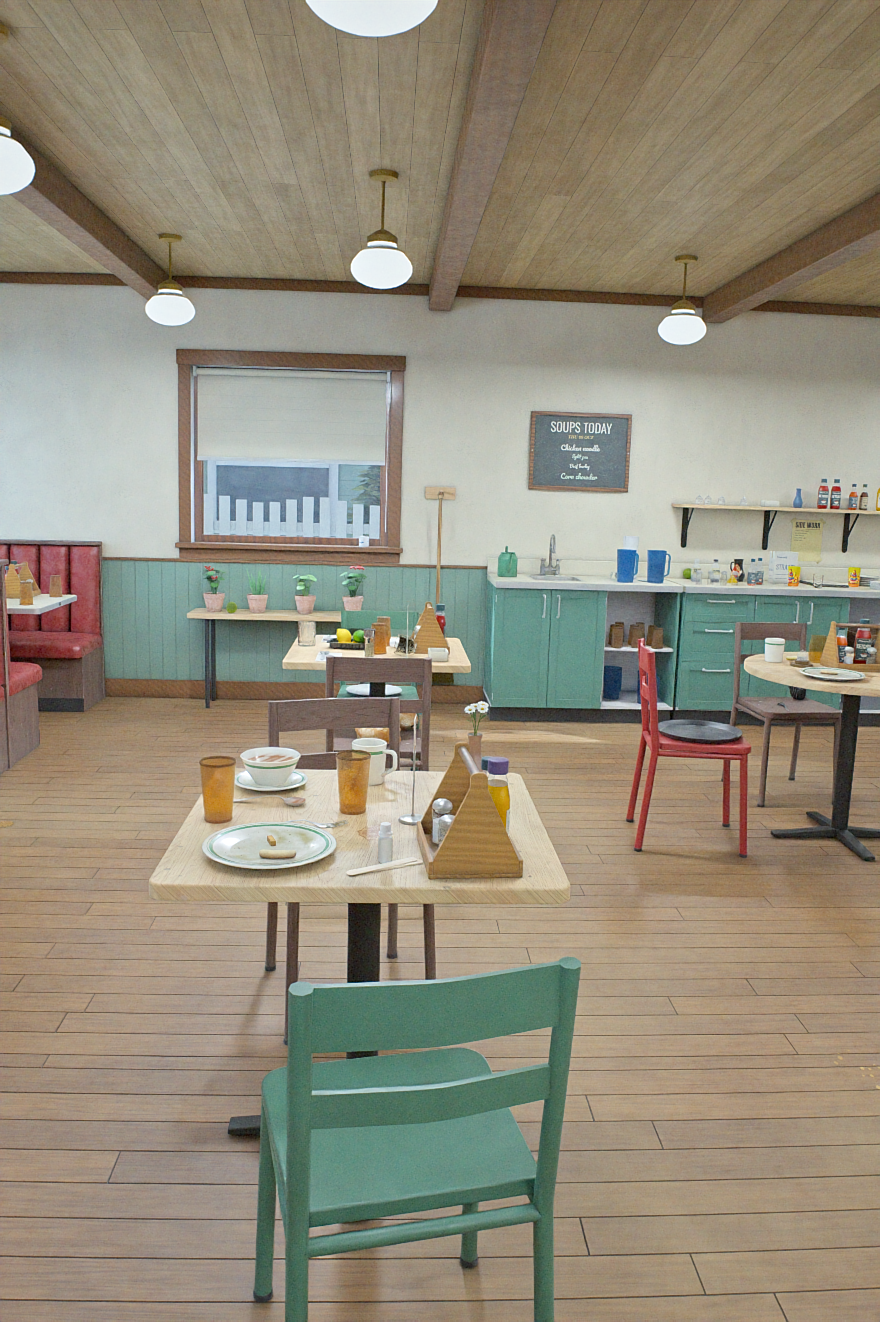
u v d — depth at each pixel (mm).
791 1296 1836
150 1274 1848
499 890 1817
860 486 6885
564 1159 2223
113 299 6444
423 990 1290
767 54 2917
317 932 3340
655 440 6766
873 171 3926
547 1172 1436
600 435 6729
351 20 1808
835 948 3319
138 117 3596
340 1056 2610
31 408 6531
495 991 1323
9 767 5090
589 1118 2375
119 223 5123
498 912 3544
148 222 5094
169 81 3260
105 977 2981
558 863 1946
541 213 4748
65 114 3571
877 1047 2711
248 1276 1854
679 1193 2118
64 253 5831
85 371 6510
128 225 5161
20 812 4430
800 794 5064
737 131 3564
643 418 6738
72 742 5642
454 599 6875
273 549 6712
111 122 3650
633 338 6648
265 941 3261
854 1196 2113
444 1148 1536
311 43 2953
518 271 6041
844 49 2855
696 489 6834
